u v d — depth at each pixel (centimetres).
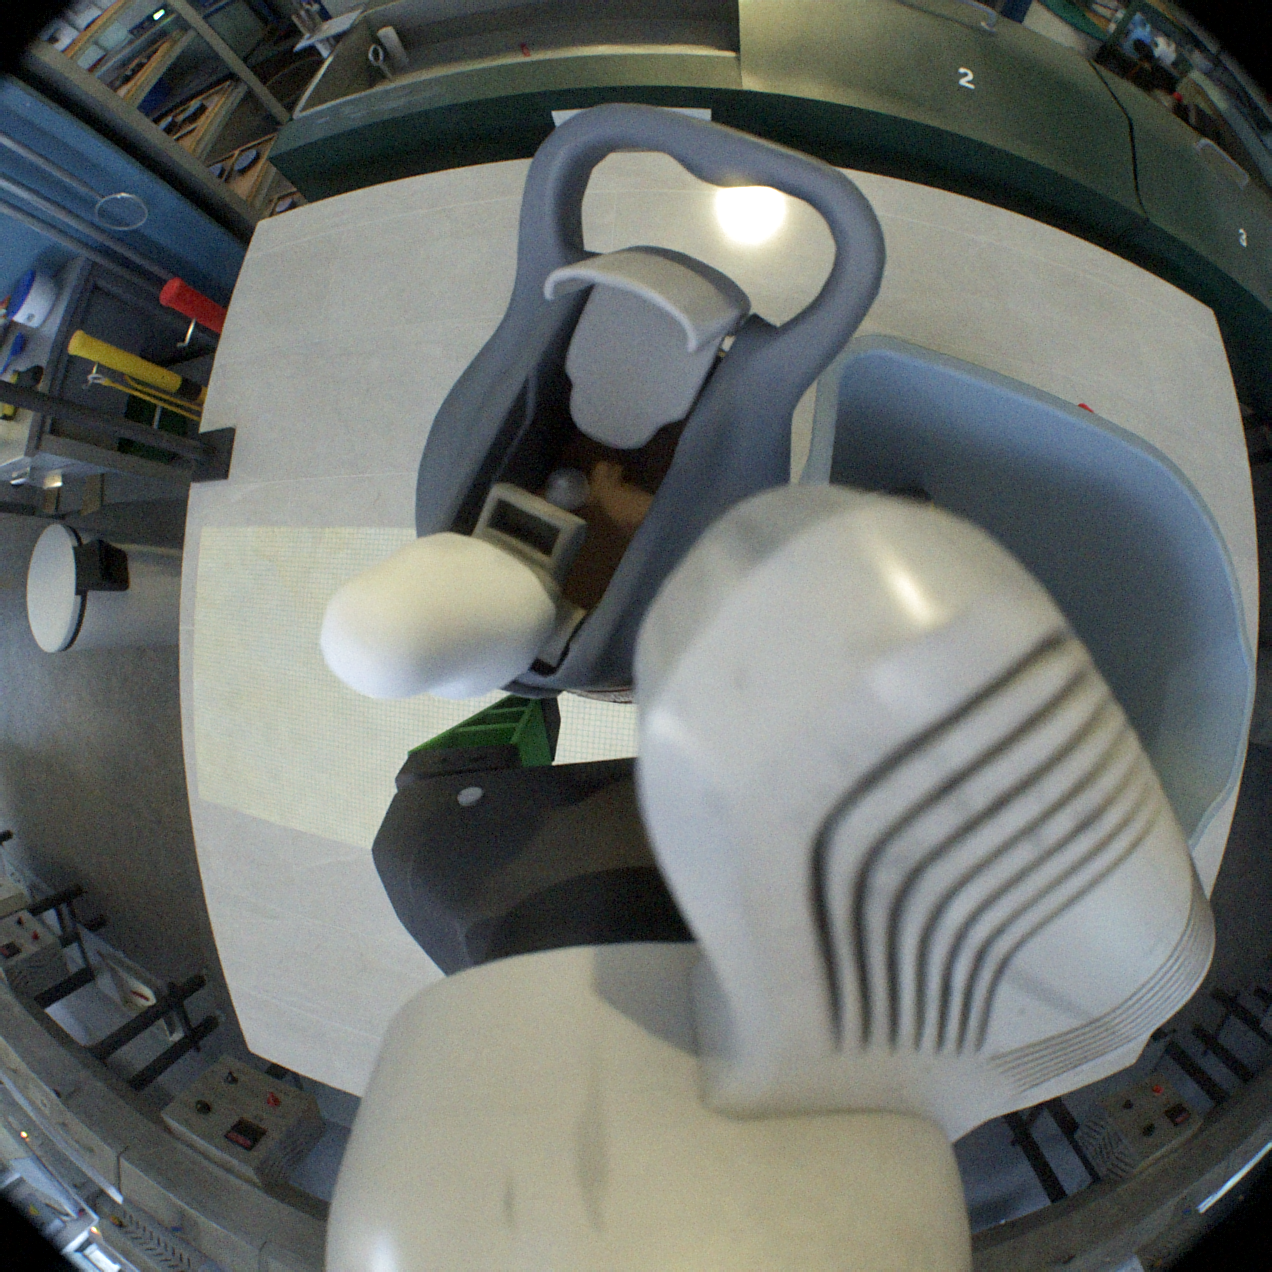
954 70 38.0
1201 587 25.3
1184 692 28.5
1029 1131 107.2
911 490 41.4
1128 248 48.5
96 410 35.4
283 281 54.6
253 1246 45.9
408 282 53.1
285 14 122.8
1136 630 33.8
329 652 5.6
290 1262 46.1
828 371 24.5
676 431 12.1
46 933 109.1
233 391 55.4
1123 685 35.7
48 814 164.1
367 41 54.6
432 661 5.9
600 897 7.8
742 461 9.0
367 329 53.6
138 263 74.2
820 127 49.3
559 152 7.2
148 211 55.2
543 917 7.8
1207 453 44.8
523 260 8.6
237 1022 155.5
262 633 55.4
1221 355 43.3
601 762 12.8
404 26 55.1
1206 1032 106.3
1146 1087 75.4
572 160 7.3
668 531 8.9
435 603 6.0
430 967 54.8
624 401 9.2
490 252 52.2
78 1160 42.5
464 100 47.9
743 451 8.9
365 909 55.3
